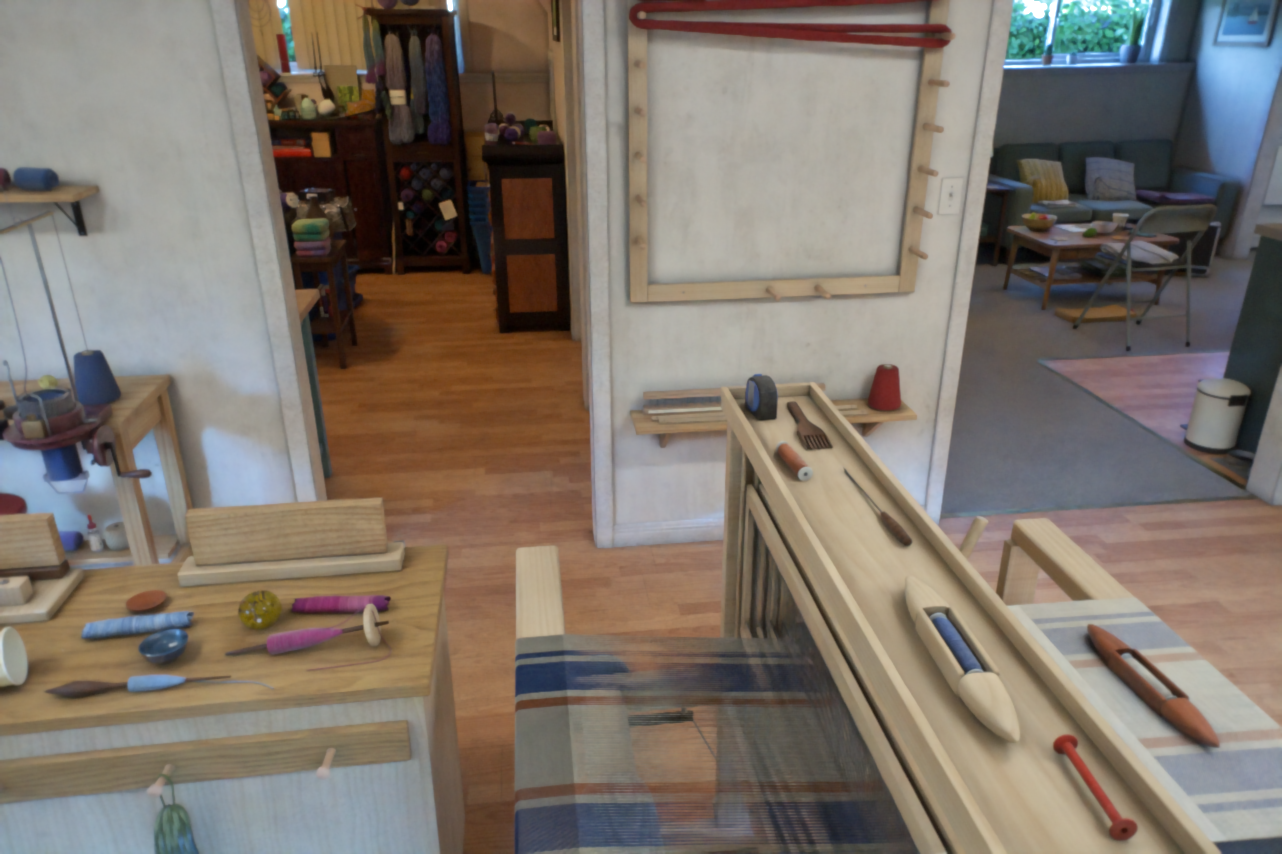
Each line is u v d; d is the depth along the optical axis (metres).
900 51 2.831
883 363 3.223
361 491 3.768
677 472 3.285
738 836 2.102
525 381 4.939
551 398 4.711
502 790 2.292
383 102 6.533
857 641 1.038
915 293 3.138
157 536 3.083
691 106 2.814
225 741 1.490
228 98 2.638
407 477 3.884
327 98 6.772
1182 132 7.875
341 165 6.755
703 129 2.844
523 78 7.092
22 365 2.864
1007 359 5.243
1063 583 1.729
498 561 3.269
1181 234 6.814
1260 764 1.275
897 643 1.030
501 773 2.343
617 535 3.339
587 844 1.133
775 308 3.095
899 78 2.861
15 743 1.456
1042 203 7.213
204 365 2.931
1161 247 6.096
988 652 1.016
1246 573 3.202
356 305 6.267
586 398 4.532
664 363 3.121
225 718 1.488
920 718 0.886
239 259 2.821
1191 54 7.744
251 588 1.763
